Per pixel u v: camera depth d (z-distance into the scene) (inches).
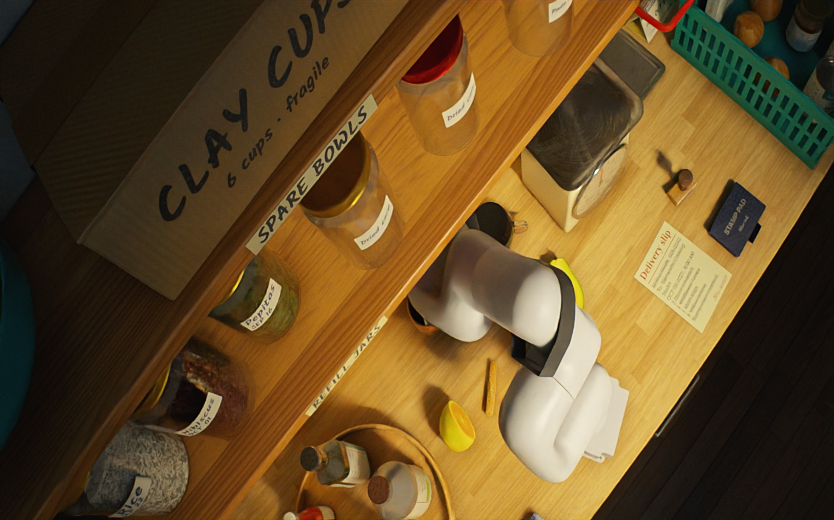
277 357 29.75
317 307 30.02
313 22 16.40
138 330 18.15
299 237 31.34
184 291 18.16
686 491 73.74
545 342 27.82
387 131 31.94
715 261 46.55
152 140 14.32
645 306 46.91
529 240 50.50
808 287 76.99
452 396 48.30
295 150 18.66
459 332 31.77
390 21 19.04
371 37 18.77
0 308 16.23
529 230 50.74
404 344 50.36
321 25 16.71
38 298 19.49
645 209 49.05
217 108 15.37
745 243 45.77
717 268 46.36
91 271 19.23
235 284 24.61
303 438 49.97
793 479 71.01
